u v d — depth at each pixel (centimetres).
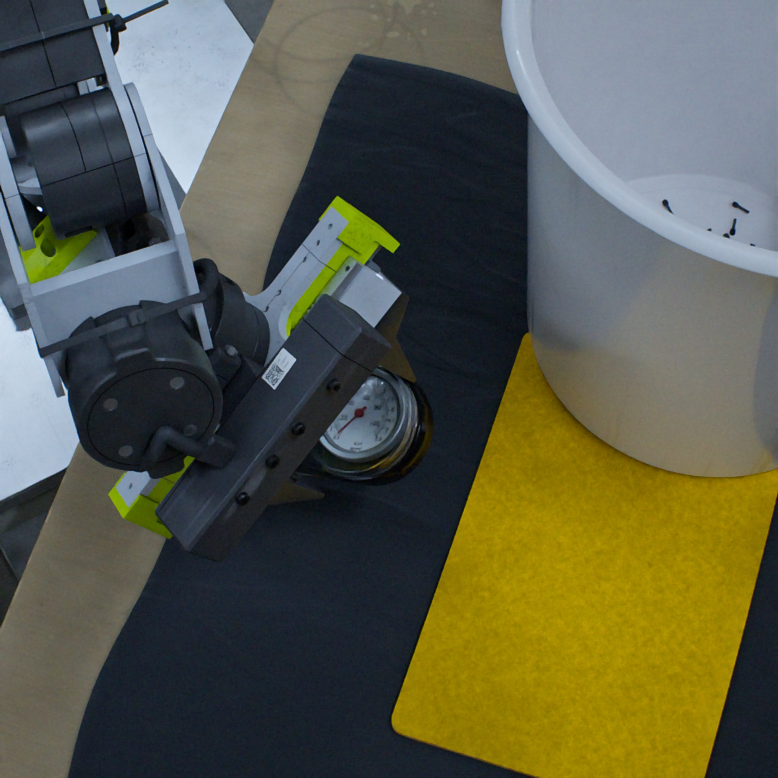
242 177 100.0
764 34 88.8
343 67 104.4
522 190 99.4
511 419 91.1
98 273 63.8
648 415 83.9
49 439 98.4
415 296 95.6
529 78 69.8
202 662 84.3
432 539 87.9
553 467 89.6
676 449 86.2
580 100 89.3
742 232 97.2
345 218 74.2
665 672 83.7
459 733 82.0
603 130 93.5
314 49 105.1
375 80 103.6
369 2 107.2
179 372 63.3
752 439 83.7
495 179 99.8
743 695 83.4
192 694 83.4
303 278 74.4
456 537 87.5
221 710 83.0
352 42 105.4
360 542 87.8
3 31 64.2
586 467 89.6
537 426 90.9
